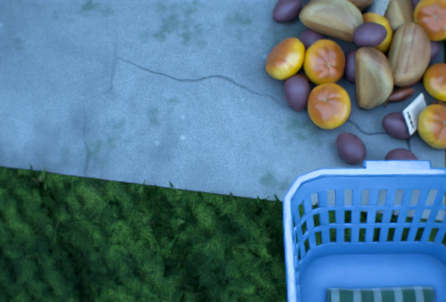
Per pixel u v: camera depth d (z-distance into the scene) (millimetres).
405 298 1887
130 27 2217
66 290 1880
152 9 2247
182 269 1900
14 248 1920
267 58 2141
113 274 1904
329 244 1911
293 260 1644
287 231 1669
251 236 1964
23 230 1942
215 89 2139
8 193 1983
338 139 2041
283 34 2229
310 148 2074
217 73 2162
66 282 1889
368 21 2153
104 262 1916
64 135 2058
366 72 2044
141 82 2139
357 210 1828
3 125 2063
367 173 1740
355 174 1740
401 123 2052
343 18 2096
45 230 1945
